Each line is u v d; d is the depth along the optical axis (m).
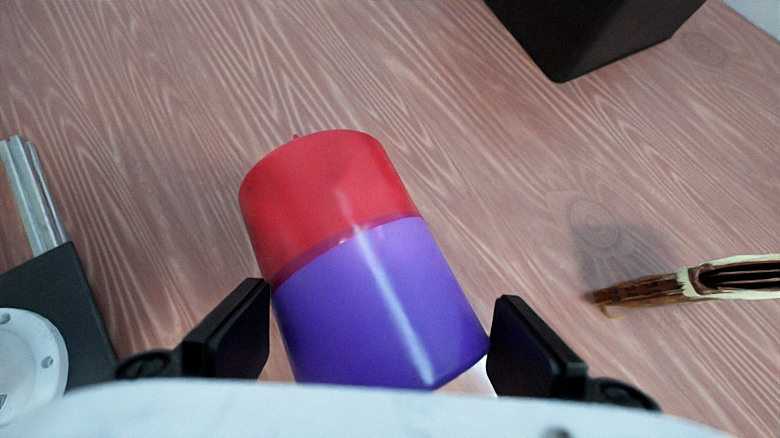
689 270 0.228
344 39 0.431
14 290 0.279
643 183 0.372
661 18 0.386
